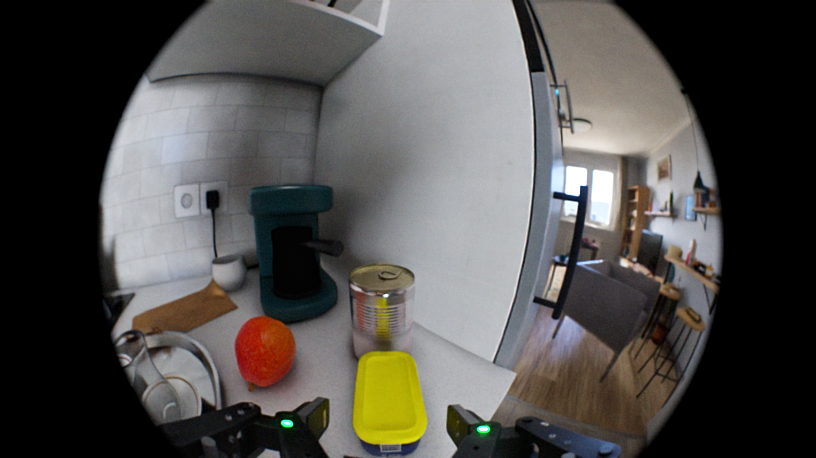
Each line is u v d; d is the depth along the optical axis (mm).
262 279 325
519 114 159
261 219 314
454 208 235
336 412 138
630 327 641
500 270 203
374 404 116
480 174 205
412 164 272
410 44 233
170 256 253
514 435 52
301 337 237
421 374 201
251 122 359
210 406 80
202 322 190
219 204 350
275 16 141
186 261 294
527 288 184
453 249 243
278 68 319
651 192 1624
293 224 361
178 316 171
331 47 290
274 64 296
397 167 293
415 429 97
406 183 285
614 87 869
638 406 352
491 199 200
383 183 321
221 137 310
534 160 166
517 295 192
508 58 146
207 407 77
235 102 303
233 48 171
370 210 355
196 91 199
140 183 145
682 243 735
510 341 200
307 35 229
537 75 133
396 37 250
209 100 243
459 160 220
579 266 1180
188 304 212
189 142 242
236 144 348
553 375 966
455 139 218
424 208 267
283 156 458
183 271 287
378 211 339
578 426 508
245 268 334
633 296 669
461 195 226
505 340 204
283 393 142
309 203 256
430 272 274
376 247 356
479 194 209
